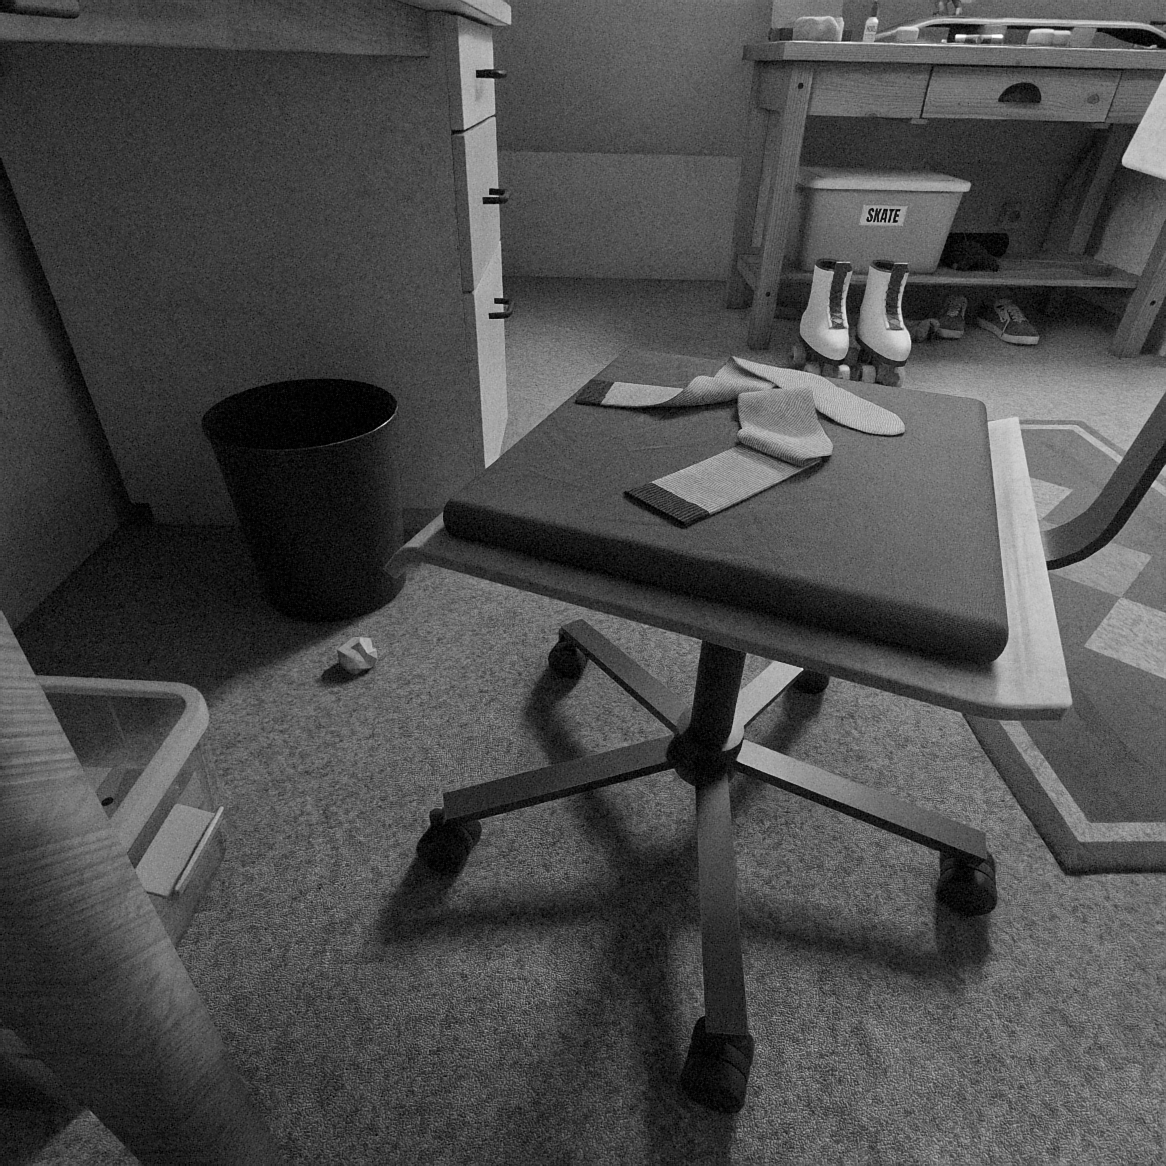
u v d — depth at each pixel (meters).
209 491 1.235
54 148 0.950
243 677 0.978
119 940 0.290
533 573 0.464
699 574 0.435
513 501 0.485
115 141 0.945
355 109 0.925
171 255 1.024
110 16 0.291
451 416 1.158
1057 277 2.119
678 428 0.588
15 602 1.048
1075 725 0.929
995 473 0.598
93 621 1.067
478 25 1.043
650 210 2.706
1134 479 0.473
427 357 1.105
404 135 0.941
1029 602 0.446
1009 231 2.744
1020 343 2.224
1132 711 0.951
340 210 0.991
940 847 0.702
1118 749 0.897
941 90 1.798
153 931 0.314
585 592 0.450
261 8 0.426
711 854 0.664
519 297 2.581
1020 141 2.533
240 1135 0.406
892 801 0.725
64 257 1.025
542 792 0.724
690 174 2.639
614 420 0.599
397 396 1.140
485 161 1.143
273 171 0.965
